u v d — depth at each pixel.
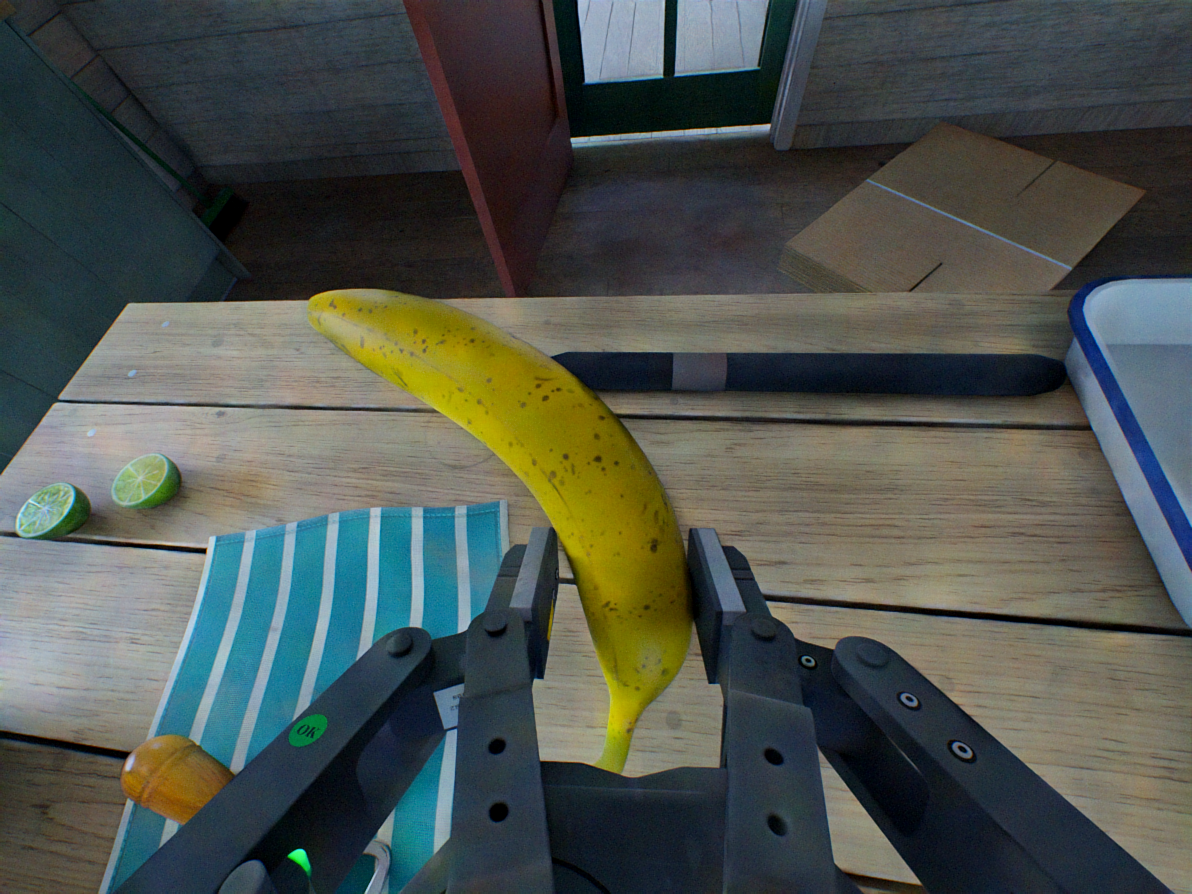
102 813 0.285
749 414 0.361
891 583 0.292
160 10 1.753
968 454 0.324
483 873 0.054
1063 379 0.318
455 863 0.056
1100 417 0.309
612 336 0.414
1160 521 0.268
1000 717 0.254
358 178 2.238
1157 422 0.316
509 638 0.095
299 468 0.388
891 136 1.853
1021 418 0.332
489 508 0.347
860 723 0.086
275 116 2.055
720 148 1.999
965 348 0.364
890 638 0.278
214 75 1.934
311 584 0.337
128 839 0.275
